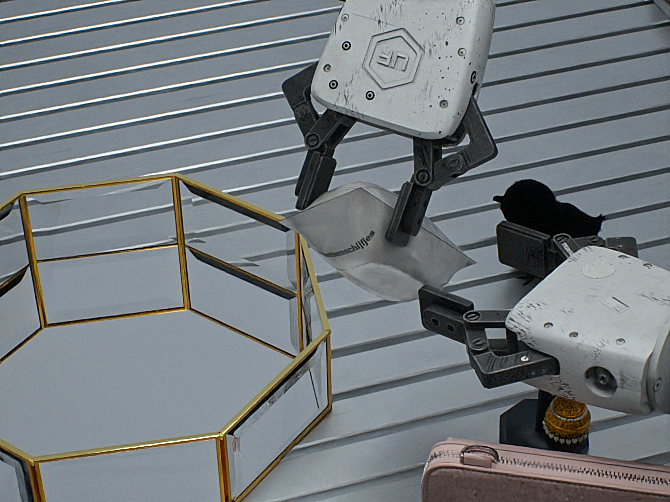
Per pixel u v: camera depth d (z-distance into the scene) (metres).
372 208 1.017
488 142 1.018
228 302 1.280
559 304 0.964
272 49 1.590
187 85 1.545
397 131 1.059
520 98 1.513
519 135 1.470
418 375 1.220
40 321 1.266
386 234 1.025
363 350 1.251
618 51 1.576
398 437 1.166
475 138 1.021
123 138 1.472
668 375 0.933
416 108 1.012
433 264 1.083
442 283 1.103
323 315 1.155
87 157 1.451
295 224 1.028
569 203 1.291
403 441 1.162
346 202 1.010
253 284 1.297
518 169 1.433
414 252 1.060
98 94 1.531
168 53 1.588
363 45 1.027
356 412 1.187
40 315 1.271
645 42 1.589
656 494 0.954
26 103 1.521
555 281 0.986
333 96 1.030
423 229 1.072
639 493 0.957
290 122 1.496
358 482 1.134
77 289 1.296
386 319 1.268
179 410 1.184
